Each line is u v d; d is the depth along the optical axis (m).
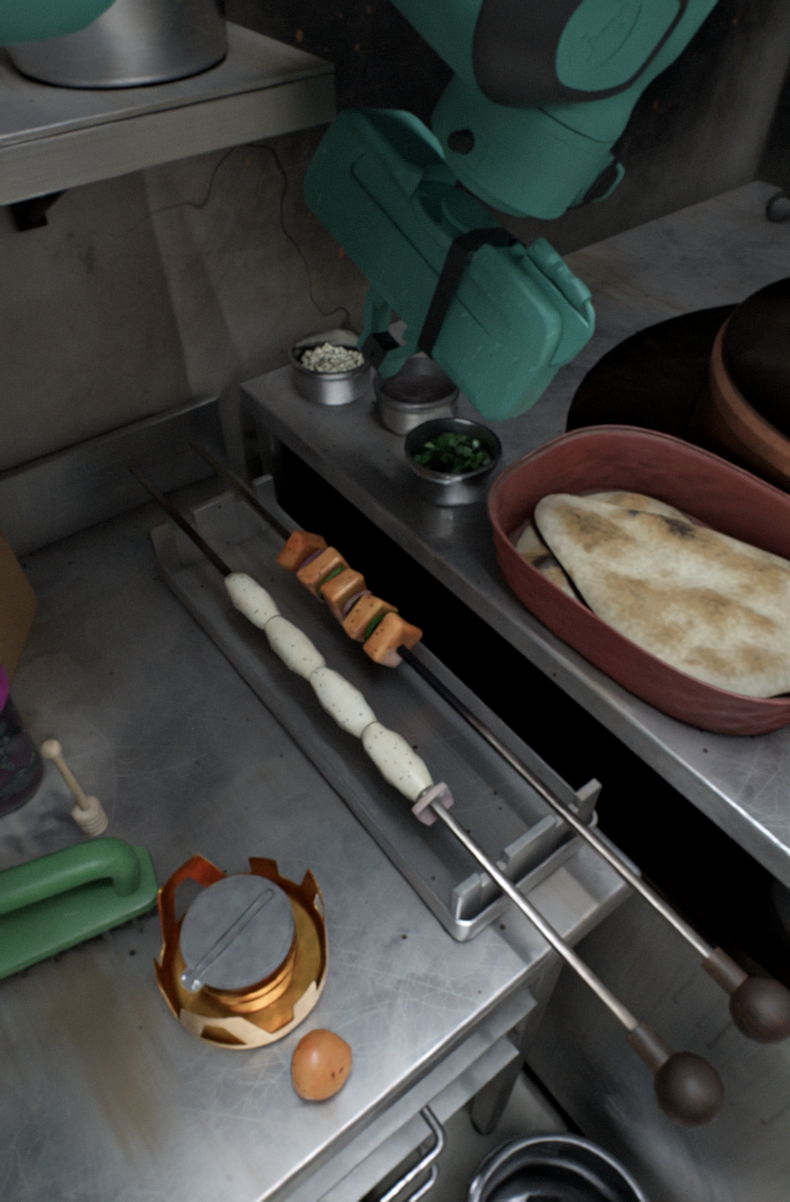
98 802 0.618
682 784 0.565
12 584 0.740
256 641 0.753
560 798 0.638
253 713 0.704
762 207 1.171
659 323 0.951
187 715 0.702
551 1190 1.115
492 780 0.655
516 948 0.571
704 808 0.558
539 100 0.337
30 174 0.383
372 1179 0.767
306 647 0.662
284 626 0.678
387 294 0.513
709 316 0.961
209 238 0.779
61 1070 0.520
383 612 0.687
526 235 1.036
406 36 0.782
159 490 0.890
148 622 0.774
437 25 0.322
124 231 0.727
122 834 0.629
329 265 0.879
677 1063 0.459
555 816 0.579
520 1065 0.969
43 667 0.738
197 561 0.821
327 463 0.783
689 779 0.556
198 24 0.410
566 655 0.618
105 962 0.565
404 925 0.582
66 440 0.809
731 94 1.121
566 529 0.671
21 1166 0.486
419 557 0.720
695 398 0.850
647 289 1.006
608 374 0.879
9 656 0.722
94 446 0.811
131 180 0.705
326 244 0.862
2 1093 0.512
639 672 0.567
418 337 0.510
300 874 0.607
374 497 0.744
